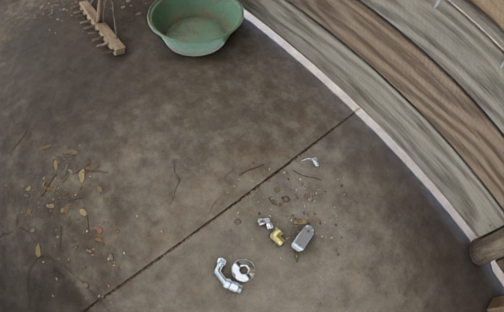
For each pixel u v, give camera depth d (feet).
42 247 2.594
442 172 2.955
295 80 3.779
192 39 3.925
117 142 3.180
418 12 2.215
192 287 2.632
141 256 2.701
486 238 2.743
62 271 2.528
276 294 2.673
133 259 2.679
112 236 2.747
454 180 2.860
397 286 2.774
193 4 4.005
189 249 2.782
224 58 3.831
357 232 2.999
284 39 3.847
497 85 1.952
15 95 3.331
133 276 2.623
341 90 3.792
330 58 3.423
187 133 3.306
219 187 3.076
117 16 4.080
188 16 4.106
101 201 2.883
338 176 3.255
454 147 2.669
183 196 2.999
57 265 2.544
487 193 2.546
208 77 3.669
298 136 3.422
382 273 2.827
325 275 2.785
